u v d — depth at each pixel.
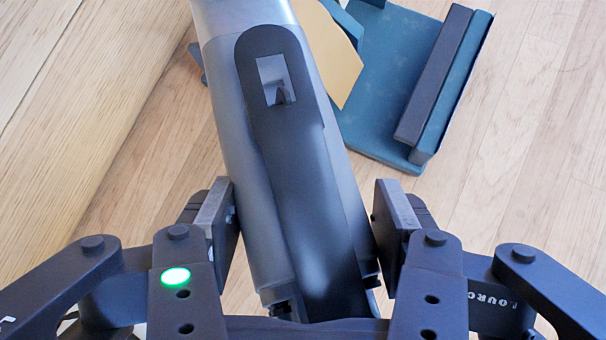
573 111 0.406
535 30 0.426
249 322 0.079
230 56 0.146
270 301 0.125
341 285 0.119
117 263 0.098
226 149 0.139
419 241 0.102
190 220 0.121
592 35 0.420
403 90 0.401
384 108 0.399
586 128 0.402
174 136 0.433
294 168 0.125
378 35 0.415
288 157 0.126
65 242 0.411
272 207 0.130
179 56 0.452
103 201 0.425
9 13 0.260
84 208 0.417
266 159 0.125
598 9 0.426
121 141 0.429
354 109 0.401
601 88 0.409
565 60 0.417
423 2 0.442
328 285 0.119
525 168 0.398
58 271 0.089
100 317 0.098
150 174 0.427
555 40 0.422
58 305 0.082
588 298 0.083
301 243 0.120
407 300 0.074
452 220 0.394
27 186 0.334
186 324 0.068
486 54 0.425
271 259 0.125
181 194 0.420
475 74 0.422
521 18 0.430
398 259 0.113
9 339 0.072
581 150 0.398
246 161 0.134
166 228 0.107
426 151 0.343
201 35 0.155
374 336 0.074
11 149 0.305
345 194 0.134
